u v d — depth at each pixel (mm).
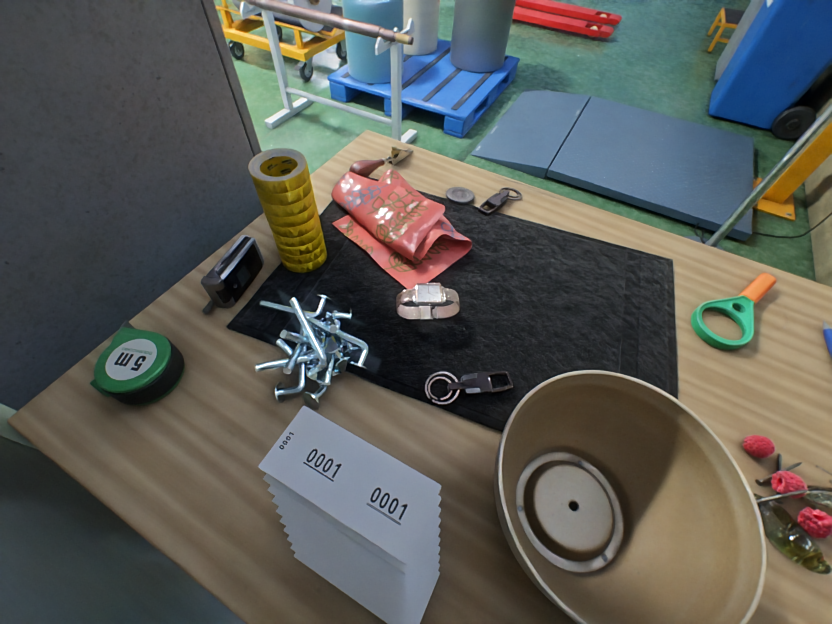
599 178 2030
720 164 2148
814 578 306
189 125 472
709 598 233
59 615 377
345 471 235
